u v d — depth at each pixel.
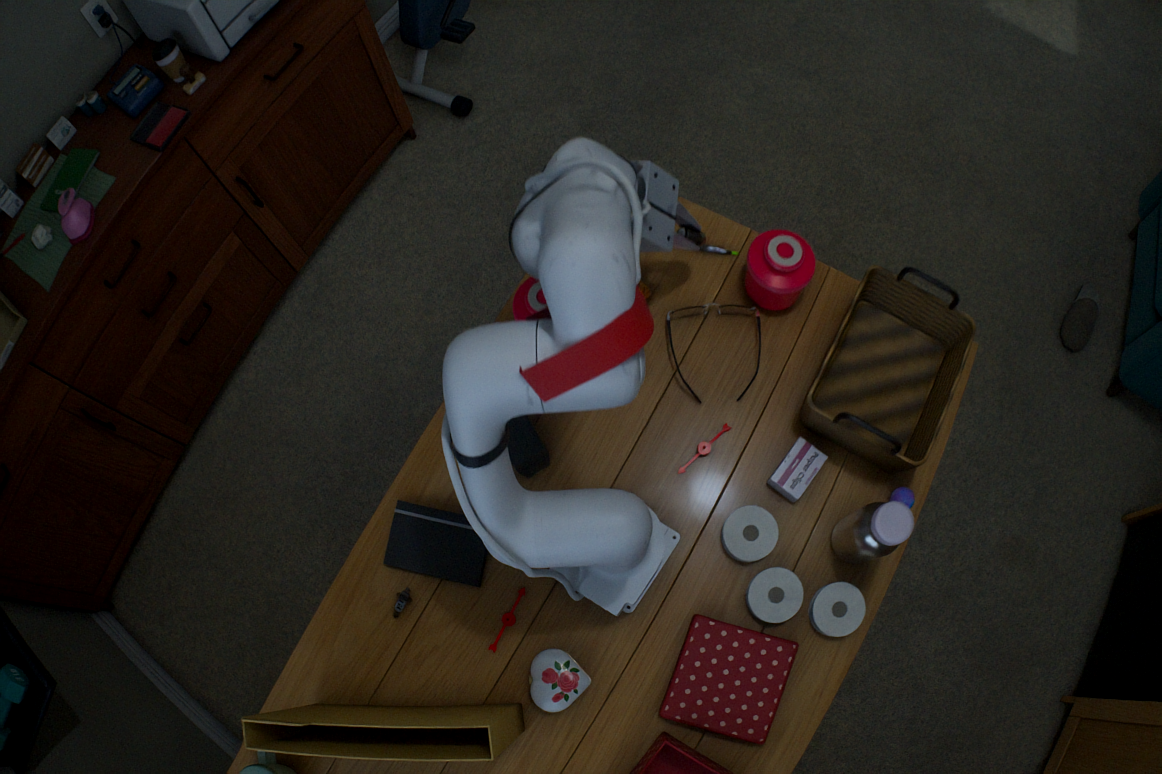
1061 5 2.336
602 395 0.575
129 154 1.248
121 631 1.584
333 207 1.918
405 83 2.192
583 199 0.585
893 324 1.026
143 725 1.238
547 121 2.148
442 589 0.928
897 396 0.984
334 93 1.690
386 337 1.905
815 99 2.134
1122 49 2.240
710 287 1.073
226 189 1.502
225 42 1.312
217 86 1.294
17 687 0.728
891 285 0.973
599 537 0.672
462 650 0.895
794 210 1.979
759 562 0.918
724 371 1.022
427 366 1.865
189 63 1.337
